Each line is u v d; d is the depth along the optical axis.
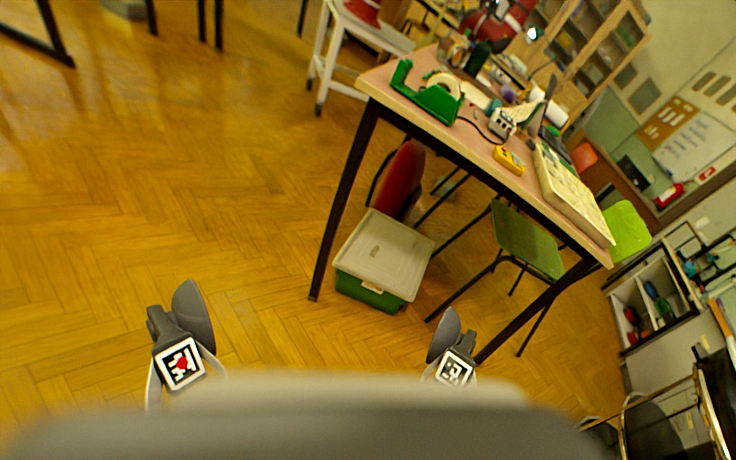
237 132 0.853
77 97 0.471
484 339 1.450
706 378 0.910
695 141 2.757
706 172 2.610
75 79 0.466
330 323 0.966
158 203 0.626
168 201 0.648
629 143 3.788
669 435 1.442
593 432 1.513
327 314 0.966
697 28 2.367
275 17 1.168
